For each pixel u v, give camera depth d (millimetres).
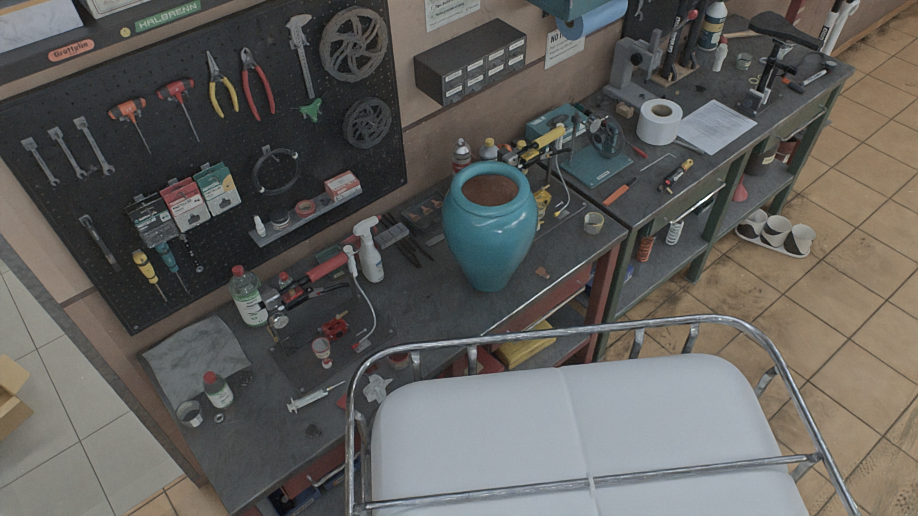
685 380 1555
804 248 3246
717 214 2849
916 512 2470
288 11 1597
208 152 1685
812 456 1420
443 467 1426
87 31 1139
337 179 2016
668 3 2684
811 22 3847
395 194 2303
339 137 1947
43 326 3122
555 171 2423
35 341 3067
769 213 3494
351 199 2141
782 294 3154
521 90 2421
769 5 3350
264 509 2230
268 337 1967
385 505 1363
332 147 1953
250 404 1821
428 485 1401
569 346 2631
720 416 1491
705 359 1612
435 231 2237
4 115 1324
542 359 2594
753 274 3238
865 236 3383
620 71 2631
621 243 2343
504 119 2458
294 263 2175
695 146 2498
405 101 2065
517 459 1435
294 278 2115
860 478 2559
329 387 1834
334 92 1836
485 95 2303
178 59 1490
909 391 2799
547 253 2161
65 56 1128
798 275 3225
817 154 3807
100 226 1610
